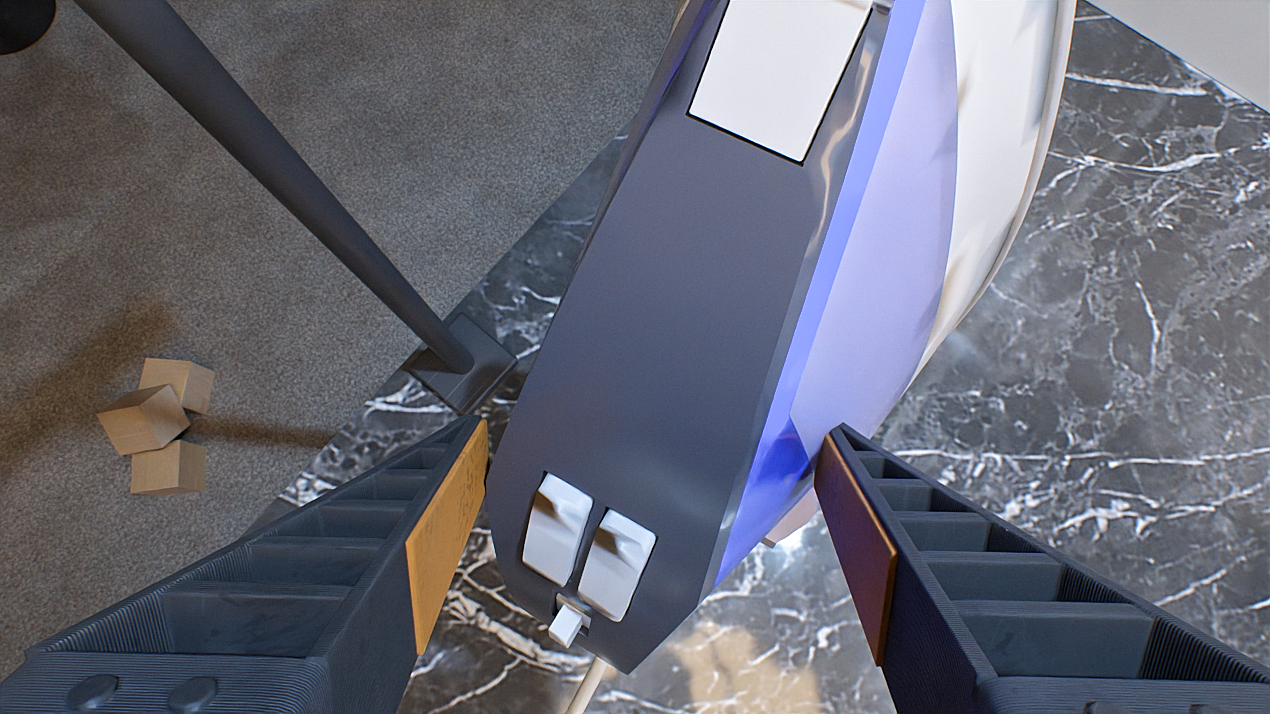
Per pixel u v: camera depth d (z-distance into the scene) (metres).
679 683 0.536
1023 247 0.615
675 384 0.121
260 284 1.387
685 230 0.112
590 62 1.494
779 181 0.105
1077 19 0.668
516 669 0.540
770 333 0.112
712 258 0.111
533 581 0.170
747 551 0.149
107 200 1.434
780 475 0.140
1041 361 0.591
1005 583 0.104
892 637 0.109
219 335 1.363
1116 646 0.093
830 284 0.115
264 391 1.336
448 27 1.519
